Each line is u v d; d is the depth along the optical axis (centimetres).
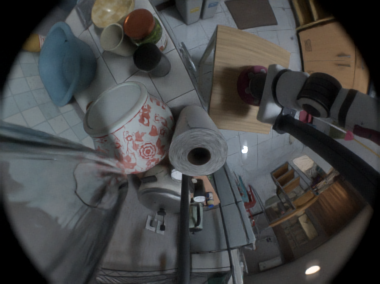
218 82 34.8
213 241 55.8
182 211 17.5
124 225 35.0
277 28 48.7
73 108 28.0
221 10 48.0
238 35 23.2
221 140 15.9
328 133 77.6
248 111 41.1
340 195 144.9
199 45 72.7
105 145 15.6
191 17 48.5
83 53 14.6
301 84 13.0
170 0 38.7
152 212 56.0
